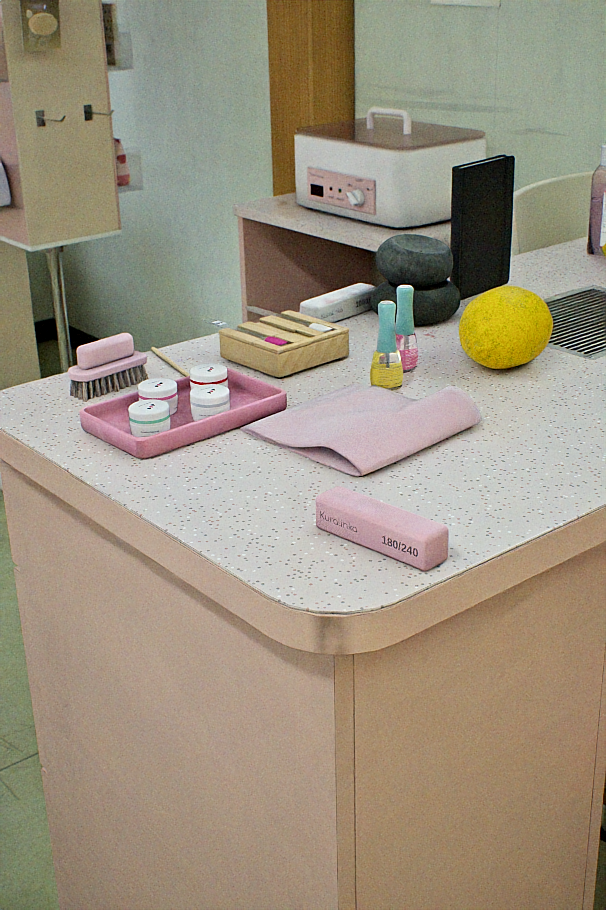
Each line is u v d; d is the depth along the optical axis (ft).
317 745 2.542
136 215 9.994
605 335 3.835
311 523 2.660
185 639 2.887
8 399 3.420
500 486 2.810
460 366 3.578
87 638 3.354
